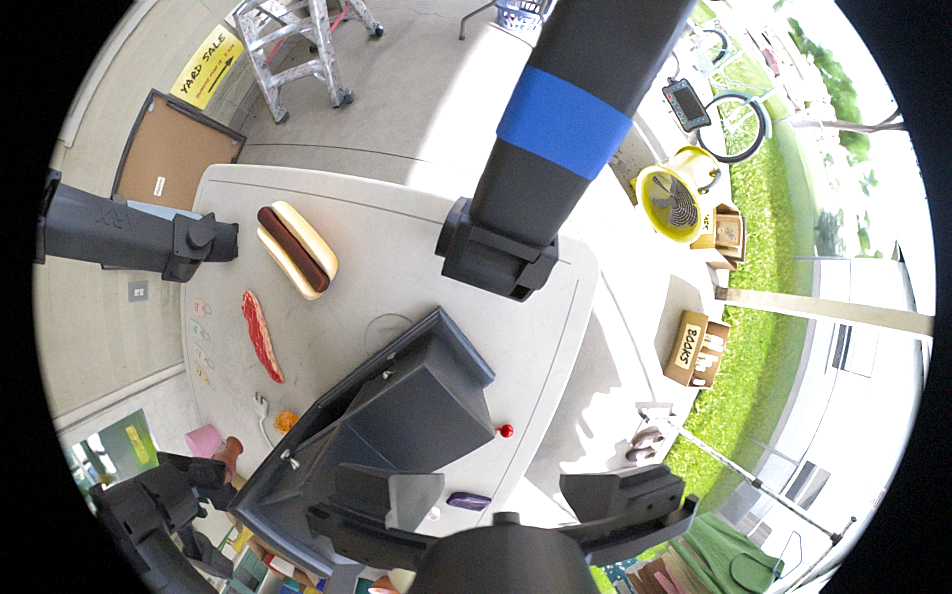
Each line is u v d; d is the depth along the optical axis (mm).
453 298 296
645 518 54
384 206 280
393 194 280
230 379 261
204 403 249
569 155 101
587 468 1186
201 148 521
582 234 1075
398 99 941
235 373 263
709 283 1201
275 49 465
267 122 842
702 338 972
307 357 280
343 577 227
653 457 1071
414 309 292
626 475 74
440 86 957
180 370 637
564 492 119
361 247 280
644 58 54
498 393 310
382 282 286
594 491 89
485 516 327
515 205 130
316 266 237
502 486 323
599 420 1159
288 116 857
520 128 96
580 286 311
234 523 197
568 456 1158
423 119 965
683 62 718
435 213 287
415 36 902
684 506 52
